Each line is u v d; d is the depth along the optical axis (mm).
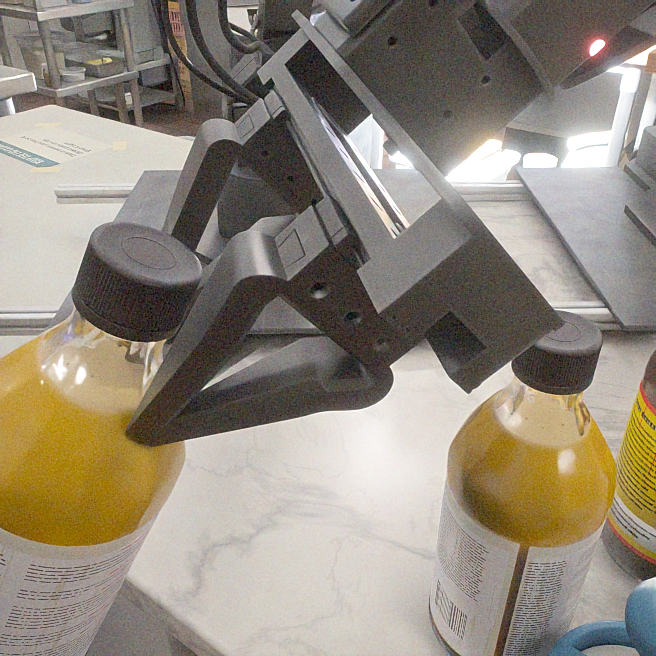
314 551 406
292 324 567
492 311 128
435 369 558
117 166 1067
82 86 3122
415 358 571
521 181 851
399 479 455
